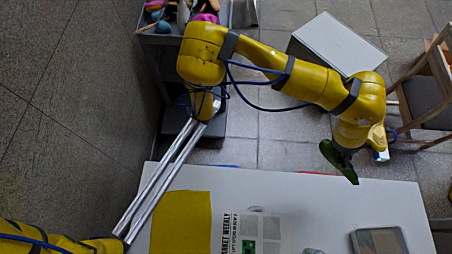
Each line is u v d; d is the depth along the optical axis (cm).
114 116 111.0
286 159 180.4
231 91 206.0
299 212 95.9
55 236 58.3
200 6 128.8
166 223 93.9
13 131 59.1
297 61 41.6
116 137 114.6
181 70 40.7
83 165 89.5
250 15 227.7
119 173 120.8
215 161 179.6
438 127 143.8
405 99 155.4
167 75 143.1
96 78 93.9
